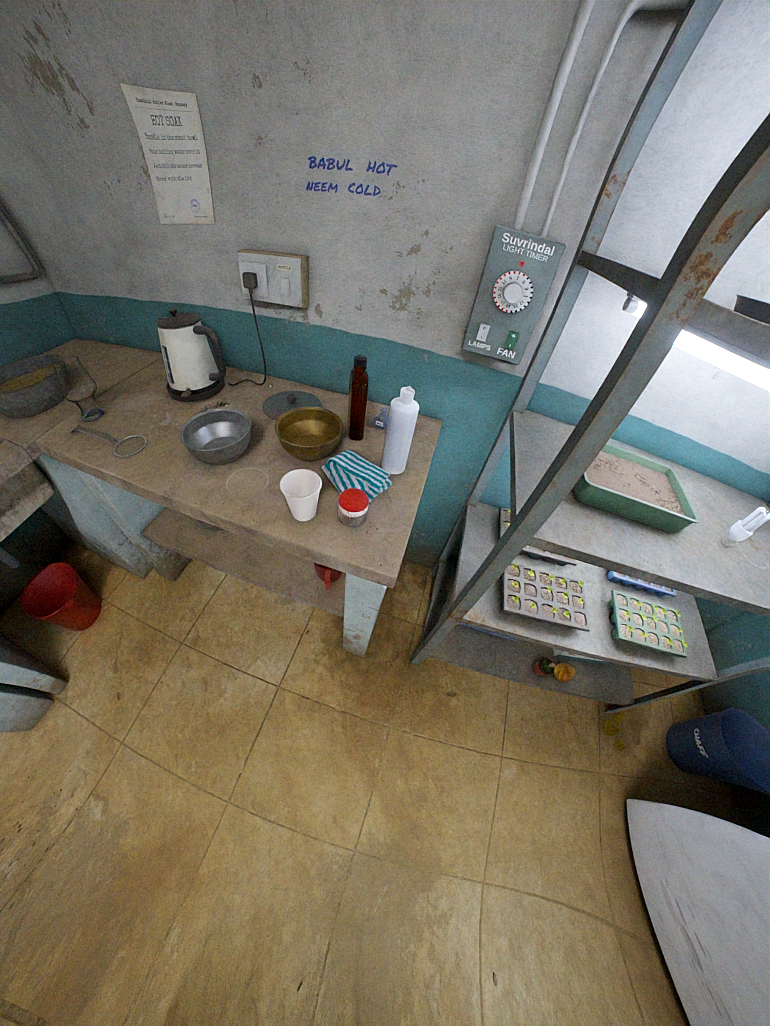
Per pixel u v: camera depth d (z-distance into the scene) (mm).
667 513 544
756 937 562
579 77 379
